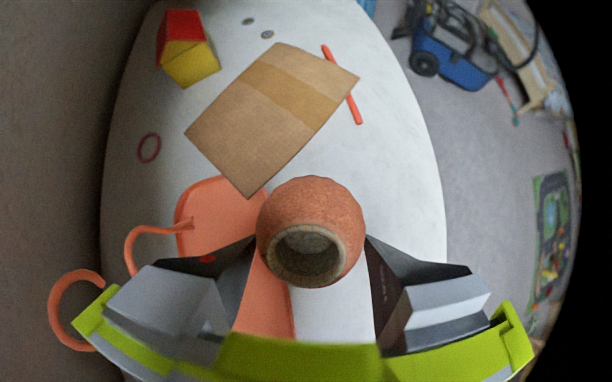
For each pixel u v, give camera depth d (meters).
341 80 0.201
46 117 0.170
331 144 0.210
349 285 0.179
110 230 0.310
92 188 0.355
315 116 0.217
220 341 0.058
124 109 0.354
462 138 0.539
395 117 0.186
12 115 0.105
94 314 0.063
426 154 0.167
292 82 0.232
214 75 0.285
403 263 0.061
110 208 0.318
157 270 0.079
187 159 0.273
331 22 0.232
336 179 0.203
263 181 0.214
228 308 0.081
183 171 0.272
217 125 0.251
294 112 0.226
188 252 0.245
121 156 0.328
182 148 0.279
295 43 0.247
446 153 0.575
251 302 0.209
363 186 0.192
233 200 0.236
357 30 0.215
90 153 0.335
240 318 0.209
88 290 0.287
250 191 0.213
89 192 0.339
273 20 0.269
